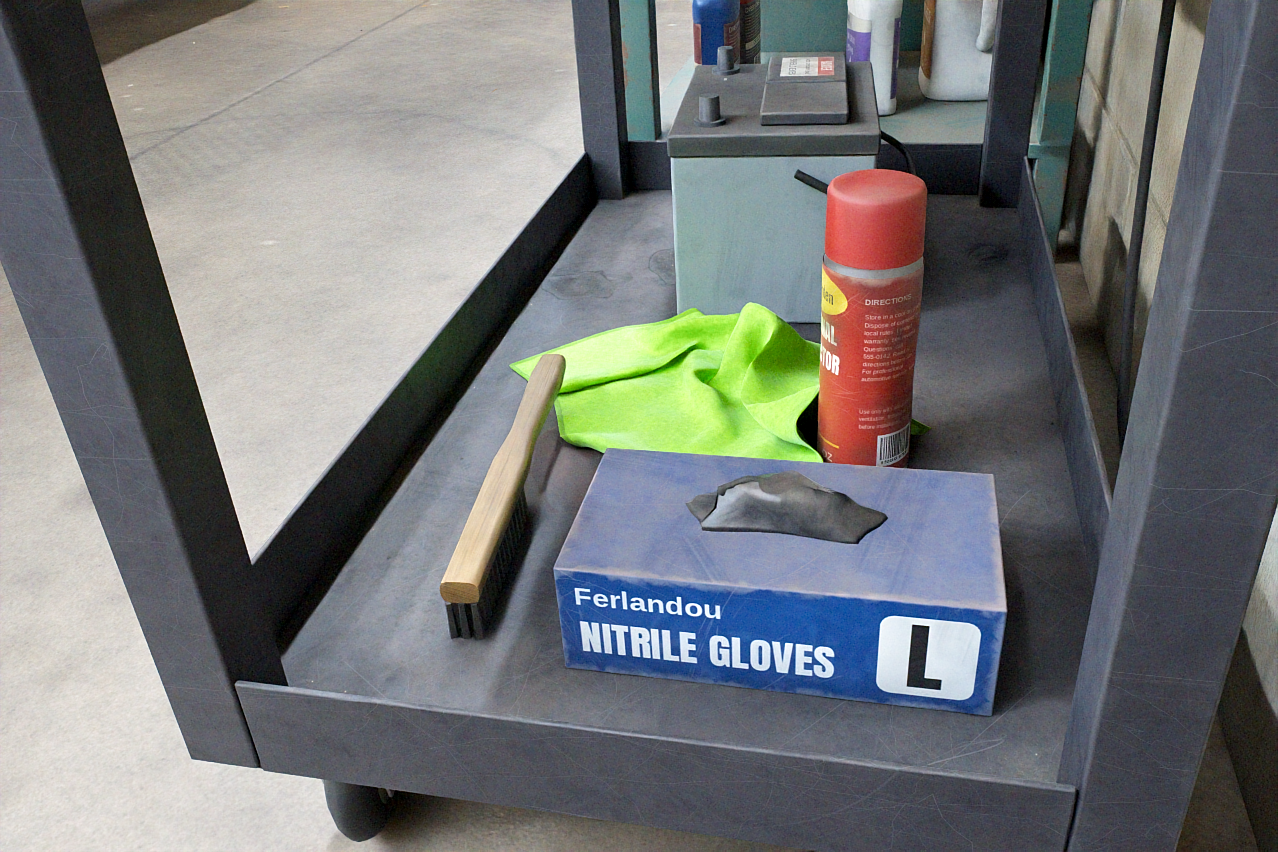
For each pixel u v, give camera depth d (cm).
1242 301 35.3
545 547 74.7
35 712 83.9
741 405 88.9
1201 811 70.1
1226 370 36.6
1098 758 46.5
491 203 175.7
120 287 46.5
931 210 123.5
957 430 84.1
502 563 71.5
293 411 121.6
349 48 282.2
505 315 105.7
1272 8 30.9
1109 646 43.7
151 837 73.3
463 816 73.2
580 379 92.3
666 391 91.3
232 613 56.2
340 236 167.1
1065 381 82.7
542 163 191.7
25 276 45.6
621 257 117.2
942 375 91.5
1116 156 123.0
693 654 61.8
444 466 84.1
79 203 43.9
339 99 238.2
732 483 62.9
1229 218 34.1
